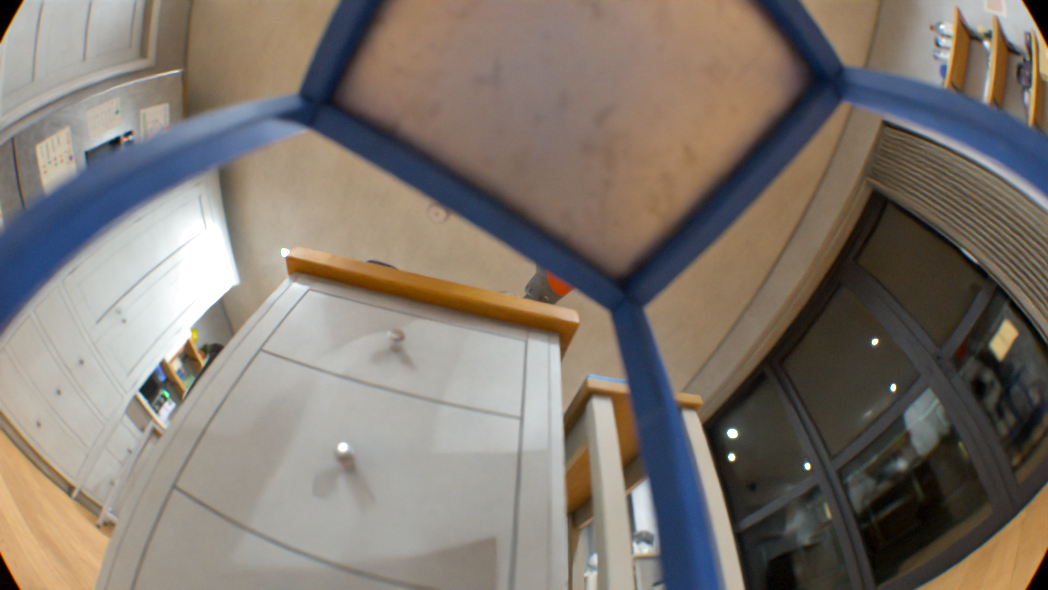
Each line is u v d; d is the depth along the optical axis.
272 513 0.247
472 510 0.324
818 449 1.553
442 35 0.238
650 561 1.828
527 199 0.330
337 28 0.207
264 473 0.277
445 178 0.294
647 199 0.322
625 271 0.373
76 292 0.696
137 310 1.191
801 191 1.798
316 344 0.442
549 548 0.306
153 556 0.136
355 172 1.926
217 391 0.324
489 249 2.228
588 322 2.555
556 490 0.366
